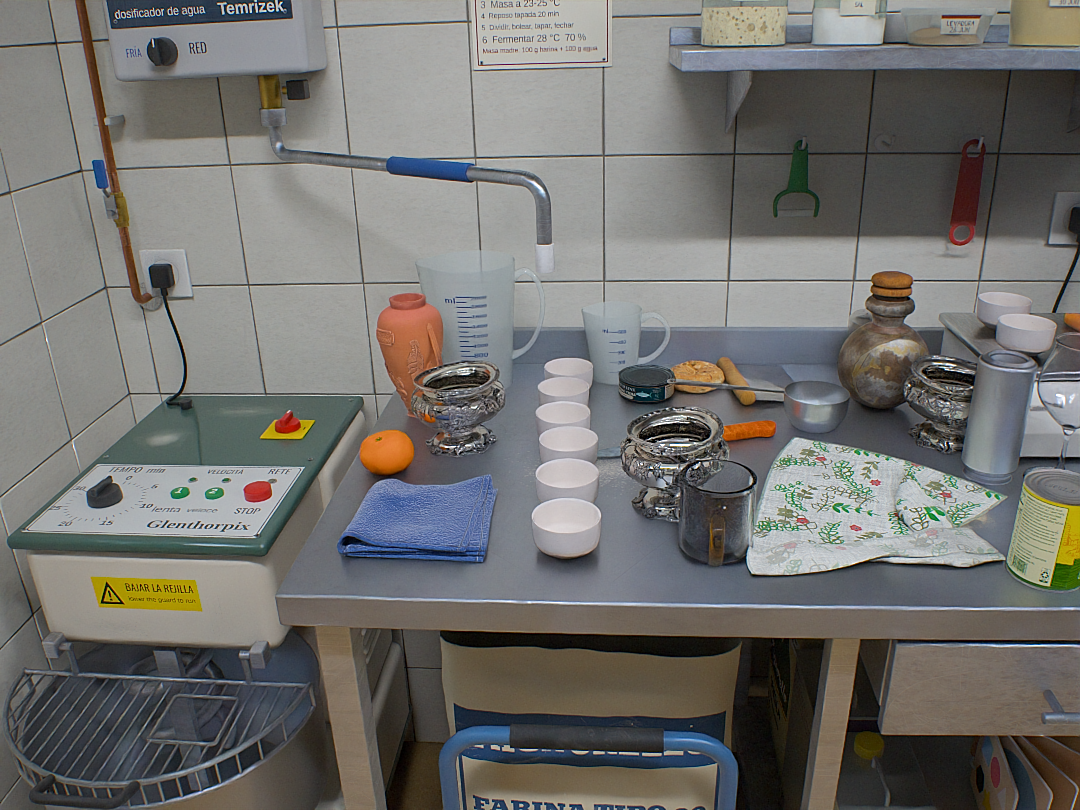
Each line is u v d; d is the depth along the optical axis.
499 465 1.181
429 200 1.452
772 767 1.569
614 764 1.136
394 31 1.351
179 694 1.189
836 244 1.429
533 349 1.514
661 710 1.096
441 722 1.897
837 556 0.942
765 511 1.049
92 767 1.367
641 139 1.388
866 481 1.106
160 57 1.254
